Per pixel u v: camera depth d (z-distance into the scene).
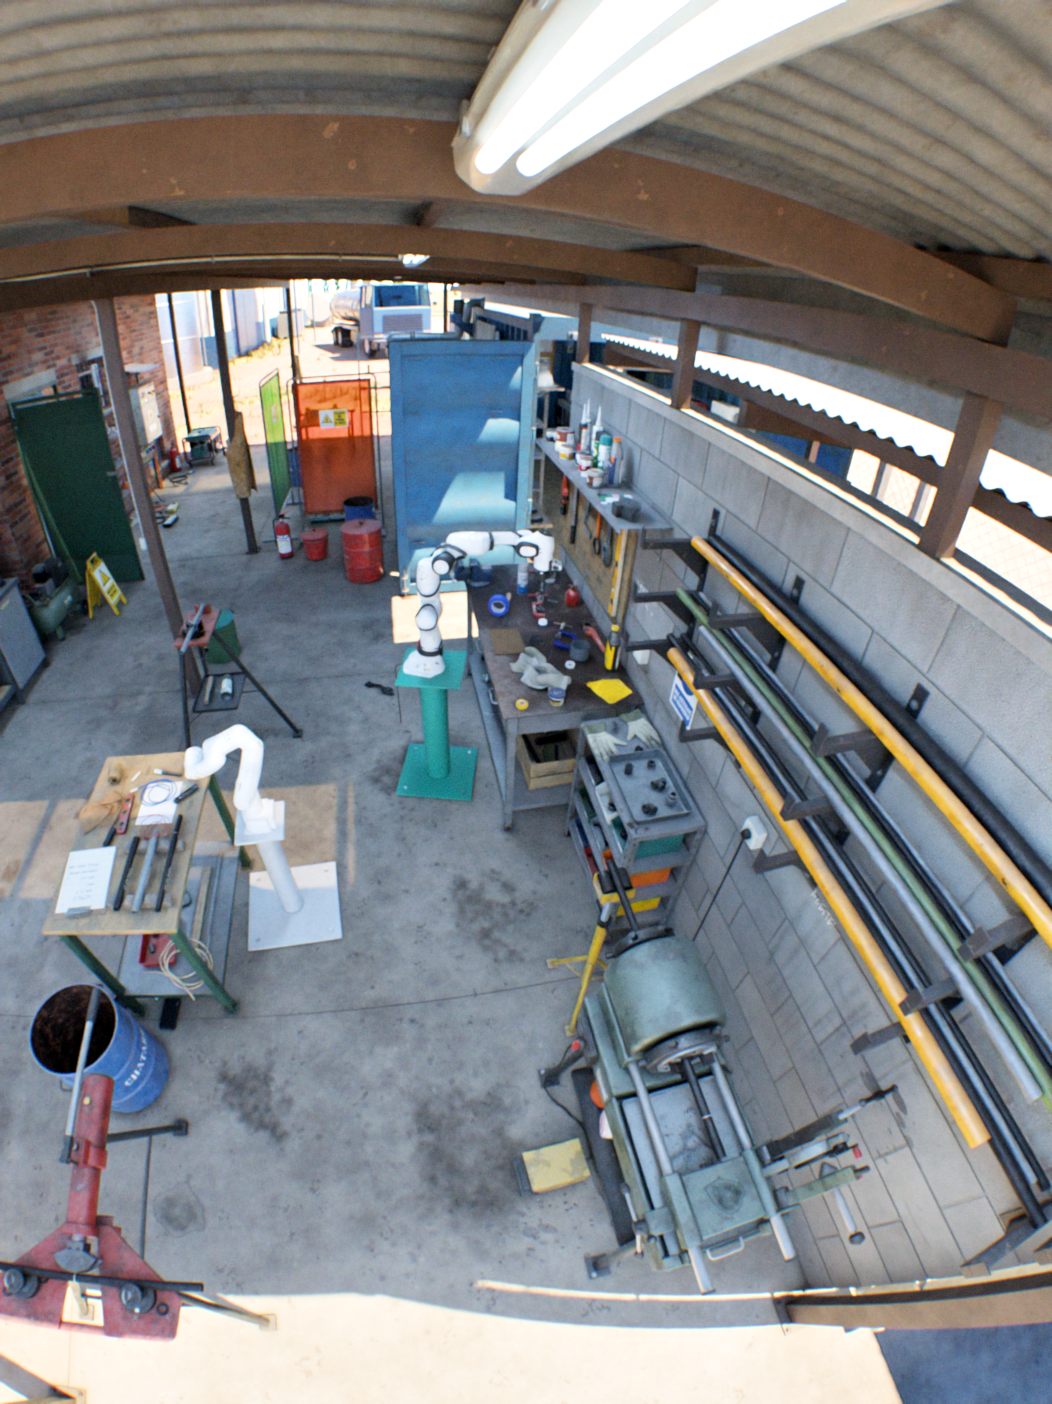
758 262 1.457
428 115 0.705
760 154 0.690
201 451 8.780
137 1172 1.651
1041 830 0.889
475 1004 2.450
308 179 0.570
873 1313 0.976
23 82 0.393
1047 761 0.881
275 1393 1.093
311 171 0.565
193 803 2.280
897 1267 1.061
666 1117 1.493
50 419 4.465
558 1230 1.672
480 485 4.995
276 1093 2.030
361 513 5.734
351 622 5.033
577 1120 2.027
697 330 2.052
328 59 0.488
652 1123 1.356
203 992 2.178
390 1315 1.382
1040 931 0.782
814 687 1.604
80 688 4.104
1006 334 0.844
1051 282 0.674
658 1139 1.318
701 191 0.657
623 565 2.945
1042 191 0.443
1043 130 0.325
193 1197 1.623
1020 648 0.924
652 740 2.699
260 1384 1.109
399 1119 2.002
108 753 3.560
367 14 0.381
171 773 2.387
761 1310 1.376
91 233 1.782
